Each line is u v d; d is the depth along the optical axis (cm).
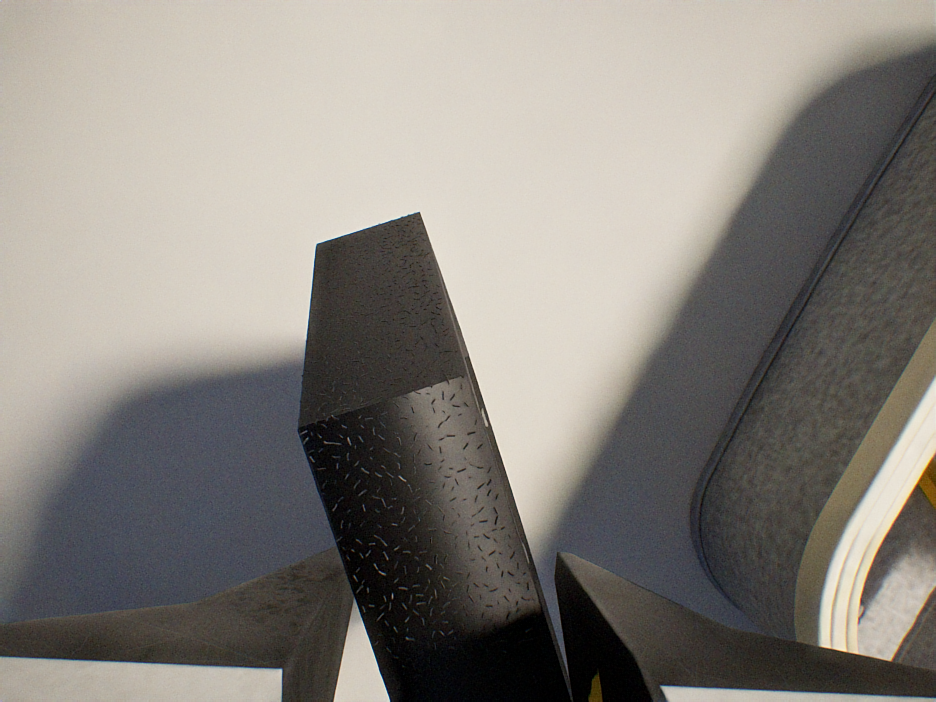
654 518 30.9
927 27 29.3
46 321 29.6
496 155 29.4
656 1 29.0
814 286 29.3
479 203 29.6
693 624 9.1
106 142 29.0
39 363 29.7
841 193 29.8
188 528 30.5
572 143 29.4
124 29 28.6
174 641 7.4
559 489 30.7
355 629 31.0
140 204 29.3
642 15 29.0
